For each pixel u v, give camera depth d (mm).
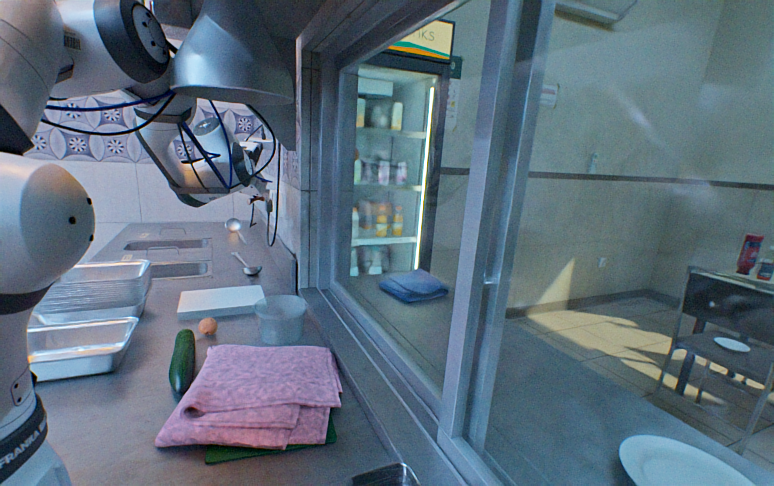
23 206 263
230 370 612
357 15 645
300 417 548
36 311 738
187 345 679
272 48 516
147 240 1528
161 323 835
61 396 581
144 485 438
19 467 330
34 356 682
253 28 496
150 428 526
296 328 847
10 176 266
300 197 973
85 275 868
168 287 1047
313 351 691
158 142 699
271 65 498
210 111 1878
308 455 494
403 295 994
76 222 297
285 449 498
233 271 1213
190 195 838
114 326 733
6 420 322
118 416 545
